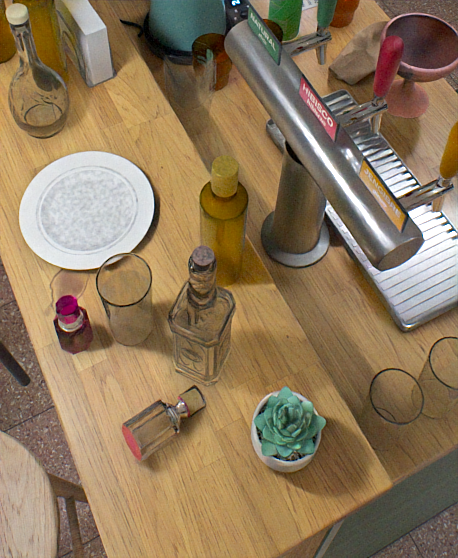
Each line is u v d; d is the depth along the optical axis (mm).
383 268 1003
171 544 934
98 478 977
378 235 989
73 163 1247
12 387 2072
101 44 1301
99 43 1297
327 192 1055
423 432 1157
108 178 1238
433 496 1549
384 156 1454
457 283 1276
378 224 994
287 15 1576
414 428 1160
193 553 928
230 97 1543
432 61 1472
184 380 1051
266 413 946
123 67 1393
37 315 1105
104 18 1468
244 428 1014
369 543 1615
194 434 1009
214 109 1524
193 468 984
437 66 1458
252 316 1107
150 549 931
